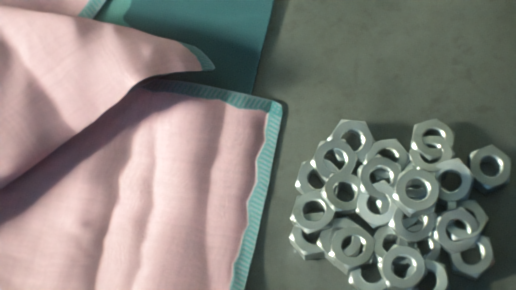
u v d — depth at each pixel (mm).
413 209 333
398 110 362
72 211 351
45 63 348
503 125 359
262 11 373
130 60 344
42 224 350
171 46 353
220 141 356
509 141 357
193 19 374
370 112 362
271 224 352
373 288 336
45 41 348
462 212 339
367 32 372
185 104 358
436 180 336
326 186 345
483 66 366
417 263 334
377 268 345
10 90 349
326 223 341
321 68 368
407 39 370
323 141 351
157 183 352
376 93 365
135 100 358
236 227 349
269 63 370
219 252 345
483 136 358
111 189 353
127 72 343
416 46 369
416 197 341
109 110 357
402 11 374
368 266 339
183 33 372
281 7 377
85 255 344
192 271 341
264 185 355
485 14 372
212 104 359
